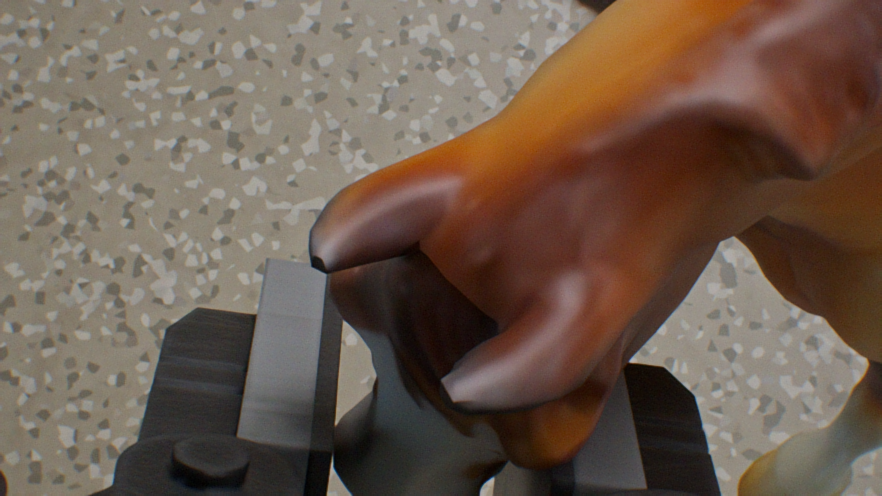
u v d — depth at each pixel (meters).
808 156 0.142
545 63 0.148
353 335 0.459
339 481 0.449
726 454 0.453
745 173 0.143
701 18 0.144
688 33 0.143
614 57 0.143
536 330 0.137
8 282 0.460
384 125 0.474
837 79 0.143
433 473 0.164
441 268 0.140
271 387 0.165
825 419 0.456
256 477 0.149
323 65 0.478
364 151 0.472
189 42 0.479
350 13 0.483
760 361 0.460
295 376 0.167
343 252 0.136
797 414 0.456
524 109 0.144
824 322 0.463
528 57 0.481
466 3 0.484
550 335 0.137
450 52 0.480
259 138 0.472
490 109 0.476
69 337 0.457
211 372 0.175
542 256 0.139
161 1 0.482
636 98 0.140
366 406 0.172
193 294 0.461
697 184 0.141
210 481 0.146
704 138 0.139
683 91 0.139
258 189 0.469
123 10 0.481
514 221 0.139
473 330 0.142
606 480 0.159
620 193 0.140
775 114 0.139
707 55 0.140
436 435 0.156
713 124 0.139
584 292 0.139
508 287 0.140
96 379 0.454
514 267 0.140
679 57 0.141
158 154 0.470
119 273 0.462
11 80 0.475
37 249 0.463
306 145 0.472
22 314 0.458
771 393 0.458
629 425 0.167
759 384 0.458
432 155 0.143
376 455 0.168
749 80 0.140
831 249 0.198
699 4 0.145
